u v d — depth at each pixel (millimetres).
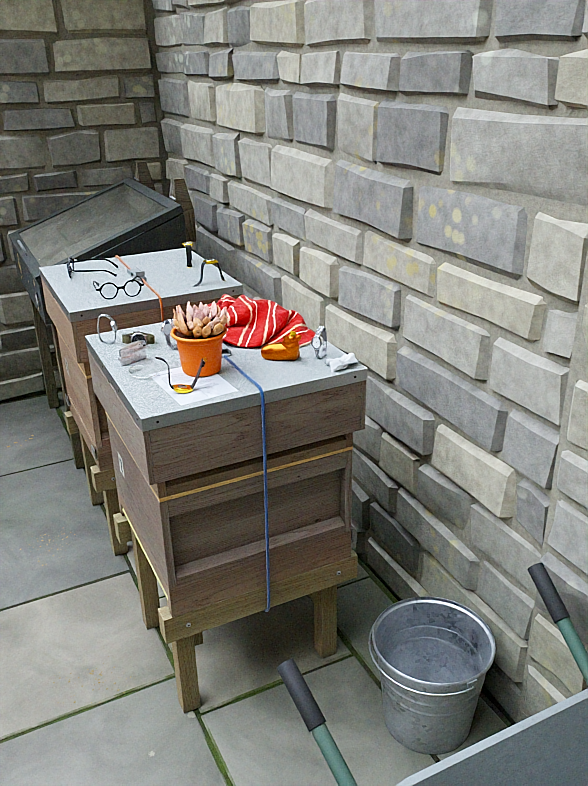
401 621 1826
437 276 1694
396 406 1960
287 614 2148
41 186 3192
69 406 2583
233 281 2205
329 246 2131
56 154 3170
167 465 1469
